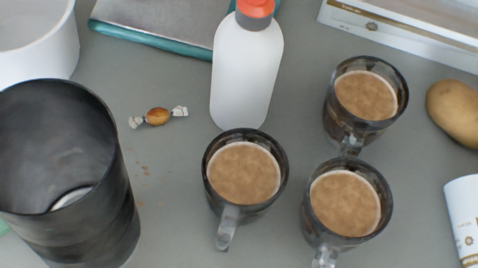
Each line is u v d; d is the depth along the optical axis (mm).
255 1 431
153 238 532
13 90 372
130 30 617
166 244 531
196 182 563
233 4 646
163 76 618
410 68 651
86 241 404
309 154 588
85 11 650
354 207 491
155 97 604
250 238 540
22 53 509
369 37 662
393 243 550
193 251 530
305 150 590
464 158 601
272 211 555
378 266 538
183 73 622
